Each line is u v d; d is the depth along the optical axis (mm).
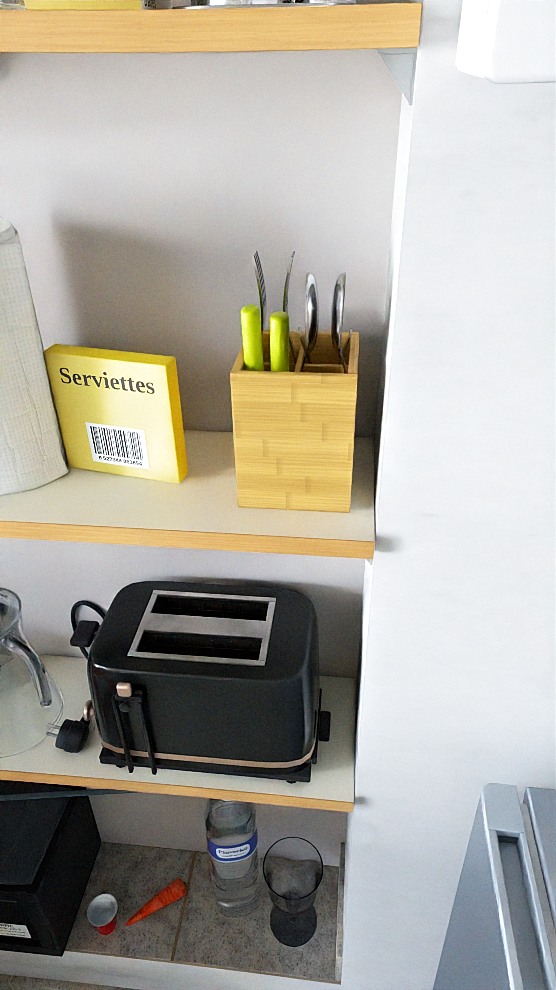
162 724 766
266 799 812
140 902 1197
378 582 615
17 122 599
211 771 811
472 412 510
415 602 624
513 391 496
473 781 764
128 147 599
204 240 636
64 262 664
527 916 604
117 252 652
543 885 614
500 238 439
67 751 849
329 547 584
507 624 626
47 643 987
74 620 944
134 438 642
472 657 655
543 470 531
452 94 398
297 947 1135
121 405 625
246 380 548
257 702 728
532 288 454
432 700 697
